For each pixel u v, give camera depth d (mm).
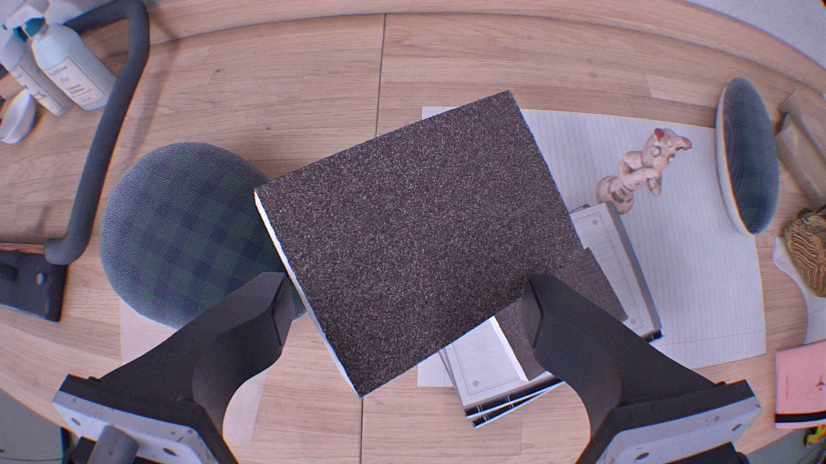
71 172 453
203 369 96
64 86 417
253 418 348
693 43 473
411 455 333
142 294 302
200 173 330
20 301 364
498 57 465
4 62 324
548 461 323
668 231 384
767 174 326
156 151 351
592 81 449
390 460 332
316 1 474
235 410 351
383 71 464
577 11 465
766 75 456
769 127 345
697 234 381
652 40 473
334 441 340
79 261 409
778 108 429
